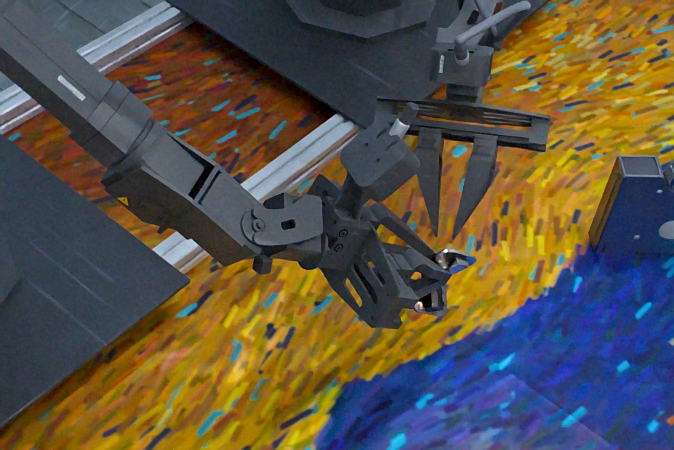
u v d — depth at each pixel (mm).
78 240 1038
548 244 1121
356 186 789
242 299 1047
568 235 1131
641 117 1265
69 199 1074
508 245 1116
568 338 1040
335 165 1181
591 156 1215
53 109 706
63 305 985
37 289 996
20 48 688
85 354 950
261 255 800
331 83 1219
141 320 984
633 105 1279
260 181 1118
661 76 1318
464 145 1215
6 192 1075
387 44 1273
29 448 926
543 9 1397
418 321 1042
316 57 1249
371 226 815
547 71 1313
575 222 1145
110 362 989
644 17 1397
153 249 1044
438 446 950
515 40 1351
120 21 2429
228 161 1175
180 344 1007
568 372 1013
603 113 1266
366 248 816
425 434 958
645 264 1111
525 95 1280
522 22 1324
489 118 916
